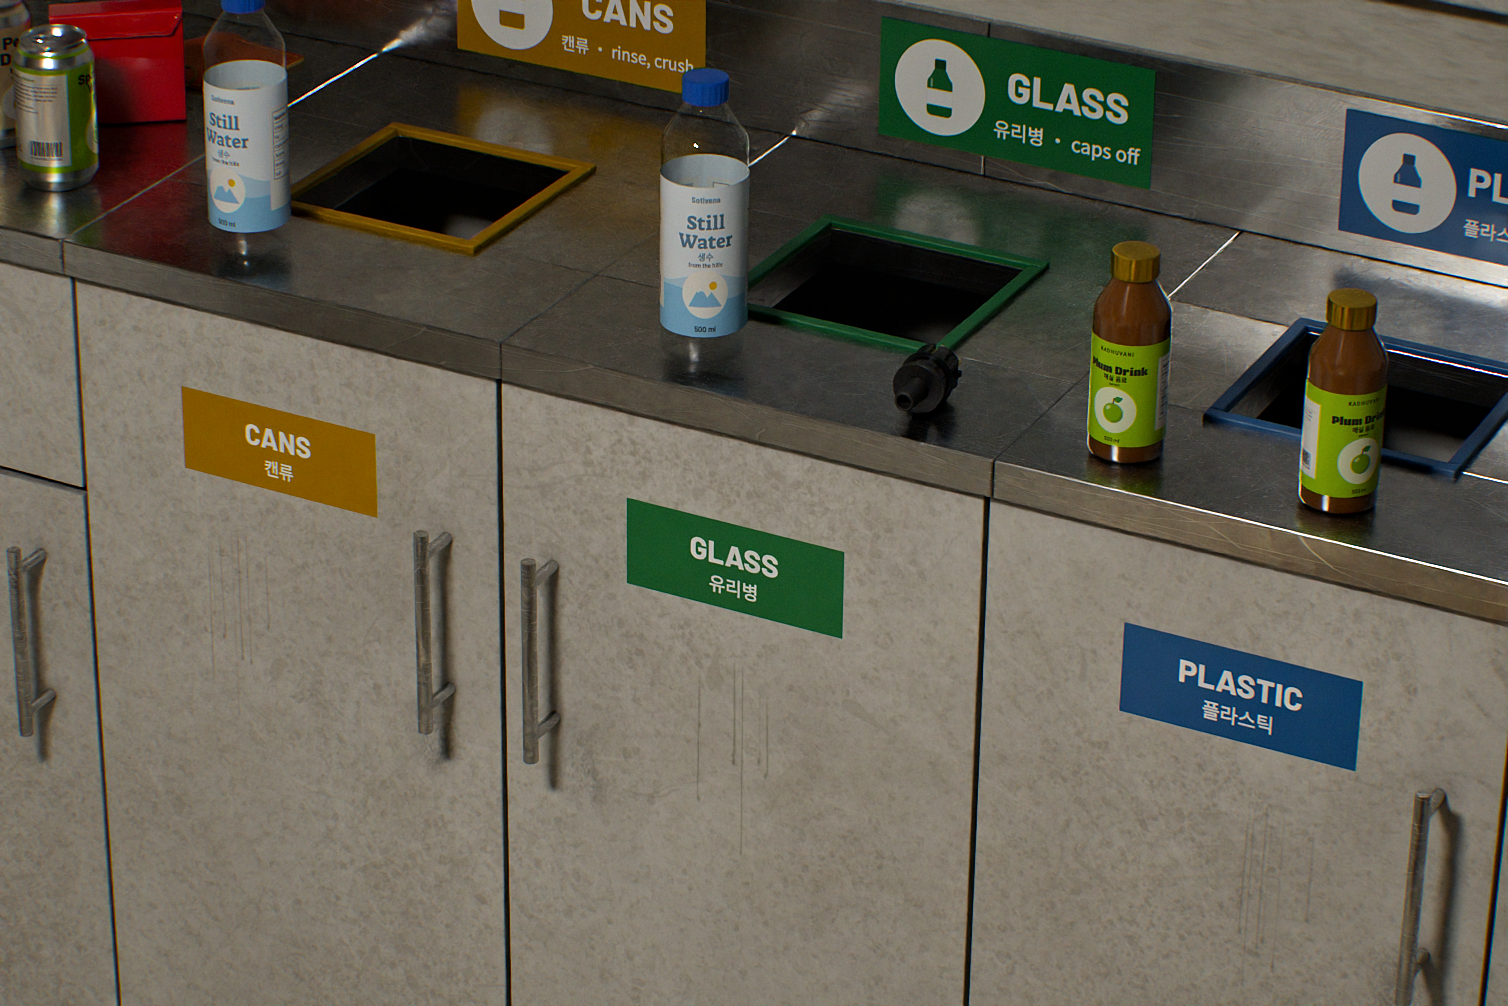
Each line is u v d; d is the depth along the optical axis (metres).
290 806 3.505
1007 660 3.118
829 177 3.503
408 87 3.671
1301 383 3.443
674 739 3.290
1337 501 2.966
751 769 3.266
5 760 3.642
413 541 3.280
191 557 3.451
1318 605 2.978
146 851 3.603
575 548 3.264
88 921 3.669
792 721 3.231
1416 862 2.968
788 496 3.153
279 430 3.355
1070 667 3.095
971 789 3.178
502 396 3.241
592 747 3.331
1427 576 2.916
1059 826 3.153
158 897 3.618
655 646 3.264
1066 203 3.462
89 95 3.436
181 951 3.630
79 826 3.630
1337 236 3.379
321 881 3.521
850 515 3.134
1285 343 3.215
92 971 3.691
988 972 3.235
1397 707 2.979
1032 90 3.456
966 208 3.449
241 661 3.469
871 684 3.183
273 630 3.439
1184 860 3.113
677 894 3.348
